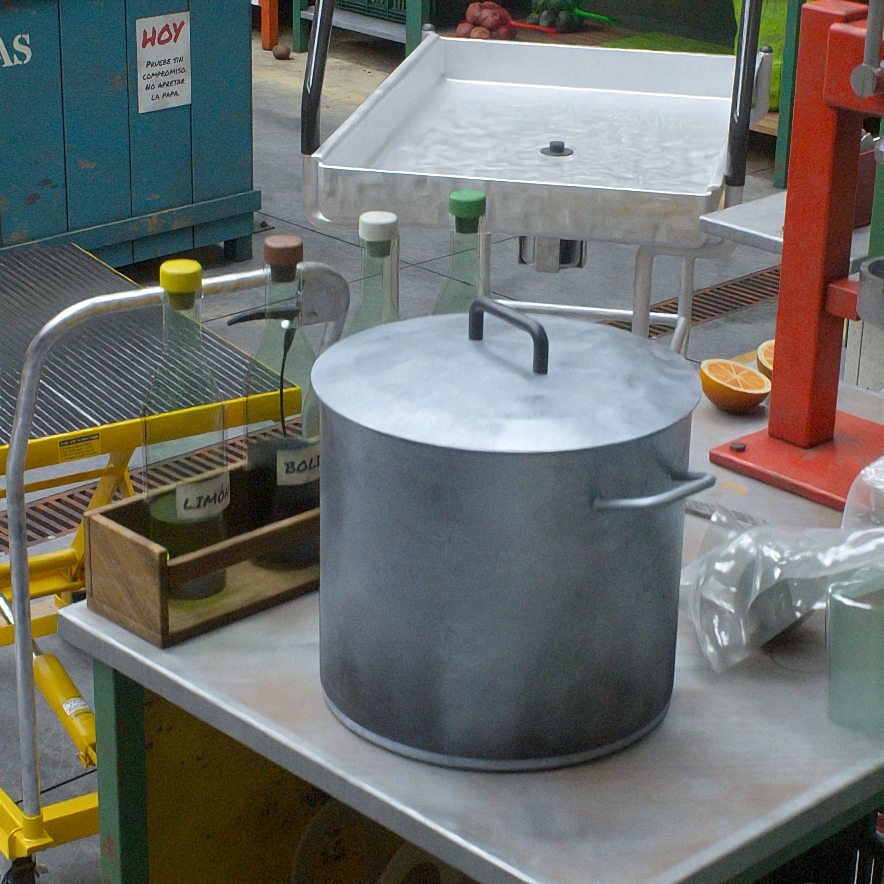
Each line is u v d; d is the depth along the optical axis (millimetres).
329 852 2136
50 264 3379
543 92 4187
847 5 2038
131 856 1926
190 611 1829
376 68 7391
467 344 1666
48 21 4871
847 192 2092
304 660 1781
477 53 4226
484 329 1706
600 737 1638
